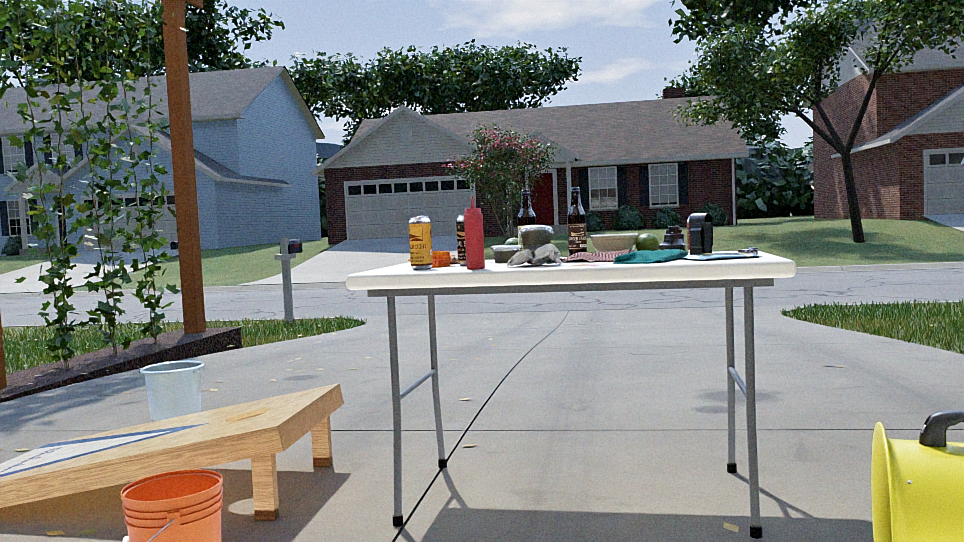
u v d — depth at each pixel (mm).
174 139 7031
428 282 2180
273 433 2316
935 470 1477
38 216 5296
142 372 3538
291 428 2409
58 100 5320
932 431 1537
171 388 3537
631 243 2481
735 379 2369
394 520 2274
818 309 9946
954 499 1434
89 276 5854
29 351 7420
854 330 7386
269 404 2780
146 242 6397
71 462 2501
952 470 1469
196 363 3747
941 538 1422
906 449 1539
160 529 1901
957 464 1477
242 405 2911
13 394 4611
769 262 2005
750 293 2081
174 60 6976
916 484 1468
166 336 6989
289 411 2526
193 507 1929
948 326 6883
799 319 9007
